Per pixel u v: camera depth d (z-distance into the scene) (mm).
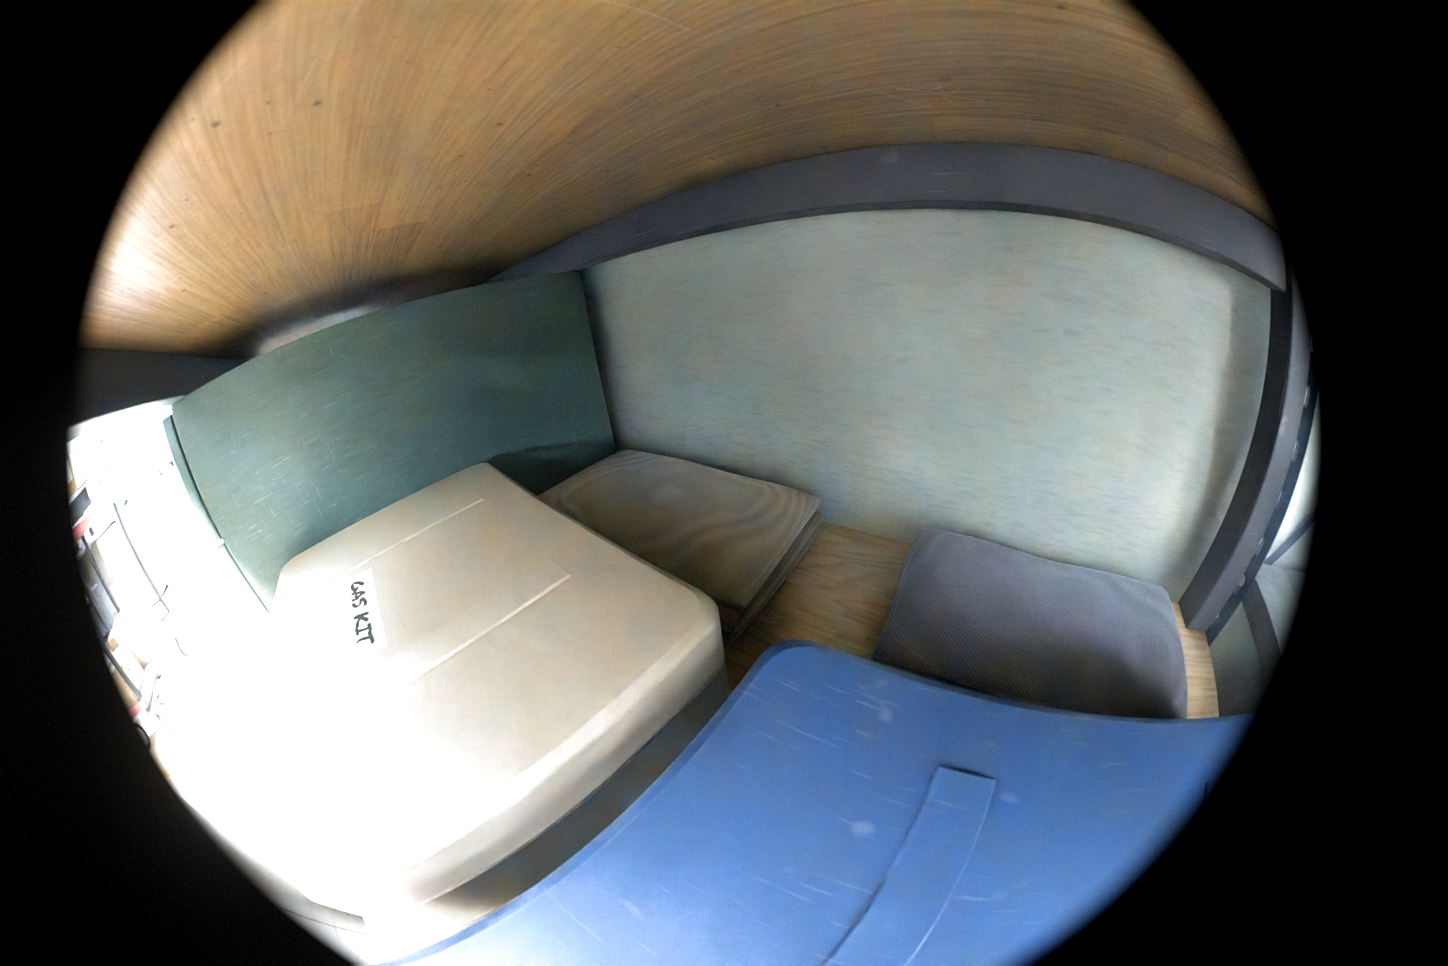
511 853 75
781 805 75
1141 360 140
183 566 728
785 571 291
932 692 98
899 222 242
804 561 326
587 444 522
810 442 391
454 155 125
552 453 478
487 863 65
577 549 213
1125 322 142
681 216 305
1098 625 132
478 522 251
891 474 342
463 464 381
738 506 342
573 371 481
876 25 59
